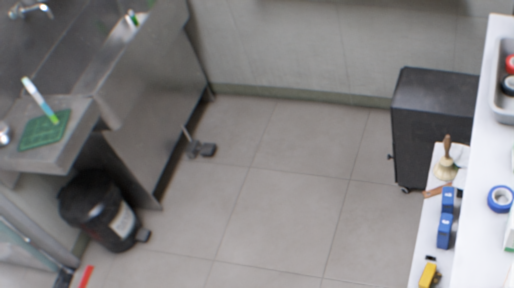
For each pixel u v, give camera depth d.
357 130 2.714
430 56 2.377
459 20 2.152
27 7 1.470
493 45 1.034
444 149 1.396
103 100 1.713
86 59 2.016
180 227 2.435
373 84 2.613
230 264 2.351
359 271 2.347
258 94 2.803
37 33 1.673
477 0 2.039
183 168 2.595
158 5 1.895
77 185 2.048
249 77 2.678
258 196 2.519
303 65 2.547
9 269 2.316
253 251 2.383
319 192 2.534
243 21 2.304
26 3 1.540
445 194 1.336
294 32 2.343
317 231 2.436
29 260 2.201
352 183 2.560
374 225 2.455
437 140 2.088
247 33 2.376
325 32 2.322
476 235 0.830
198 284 2.303
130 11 2.085
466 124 1.970
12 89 1.622
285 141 2.676
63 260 2.243
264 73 2.636
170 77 2.292
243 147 2.657
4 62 1.529
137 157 2.162
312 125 2.727
